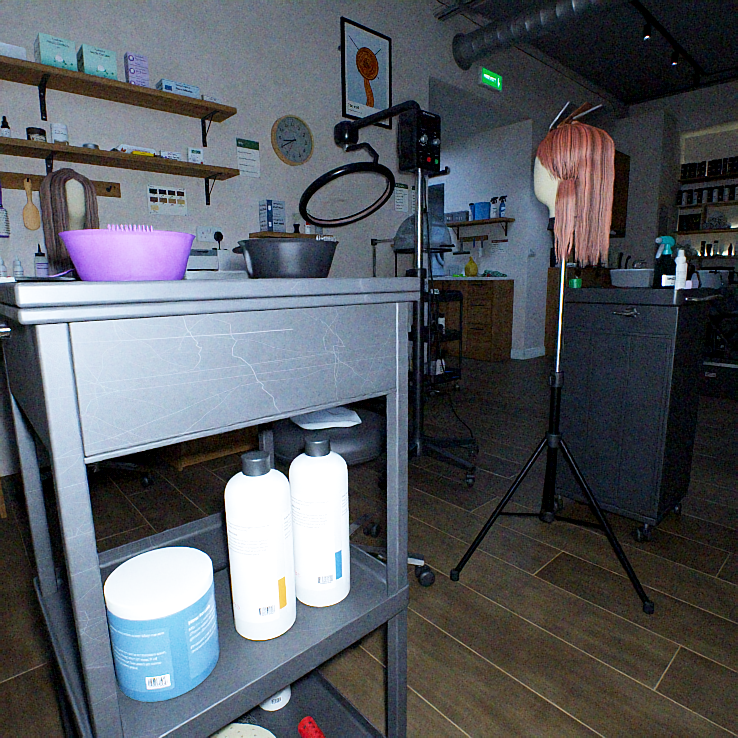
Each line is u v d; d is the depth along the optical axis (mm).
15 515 1840
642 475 1549
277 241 548
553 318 5402
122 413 394
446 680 1067
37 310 336
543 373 4482
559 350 1369
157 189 2523
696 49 4733
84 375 372
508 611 1290
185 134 2587
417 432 2270
